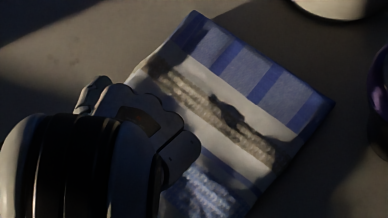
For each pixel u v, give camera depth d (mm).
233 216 662
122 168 358
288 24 784
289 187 687
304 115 709
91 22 804
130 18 803
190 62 747
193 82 736
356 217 666
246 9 798
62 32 800
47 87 764
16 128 375
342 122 719
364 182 684
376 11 777
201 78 737
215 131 710
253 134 703
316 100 716
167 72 744
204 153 699
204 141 706
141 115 530
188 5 806
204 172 685
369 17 781
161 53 748
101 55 781
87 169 356
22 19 813
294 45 769
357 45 764
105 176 358
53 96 758
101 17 807
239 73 735
